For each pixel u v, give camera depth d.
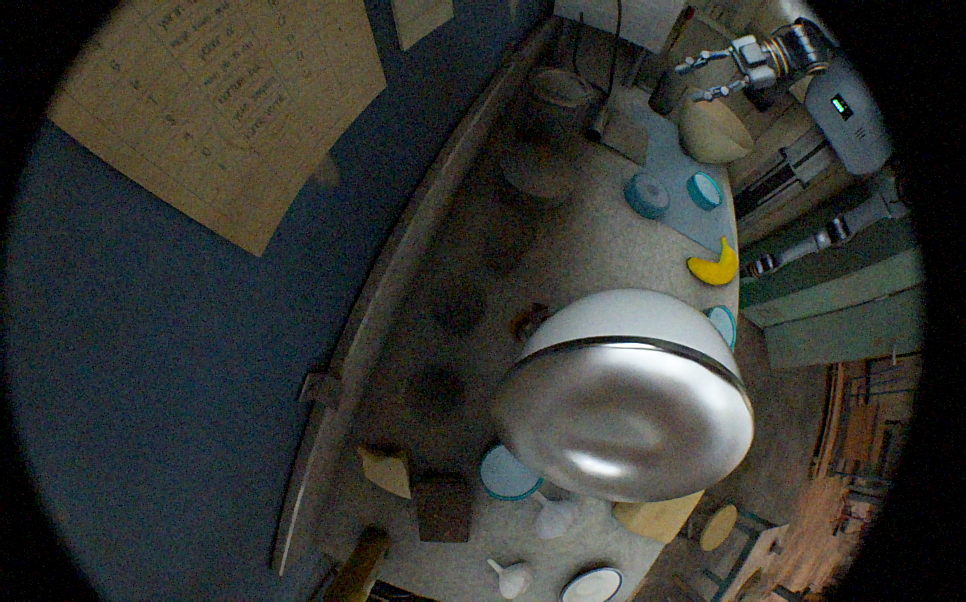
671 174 0.380
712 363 0.095
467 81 0.261
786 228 0.710
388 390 0.323
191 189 0.065
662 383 0.114
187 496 0.088
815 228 0.503
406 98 0.179
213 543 0.105
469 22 0.181
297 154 0.112
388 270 0.260
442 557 0.274
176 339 0.082
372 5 0.086
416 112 0.205
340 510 0.290
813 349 0.630
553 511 0.249
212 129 0.060
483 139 0.370
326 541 0.278
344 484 0.298
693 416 0.111
